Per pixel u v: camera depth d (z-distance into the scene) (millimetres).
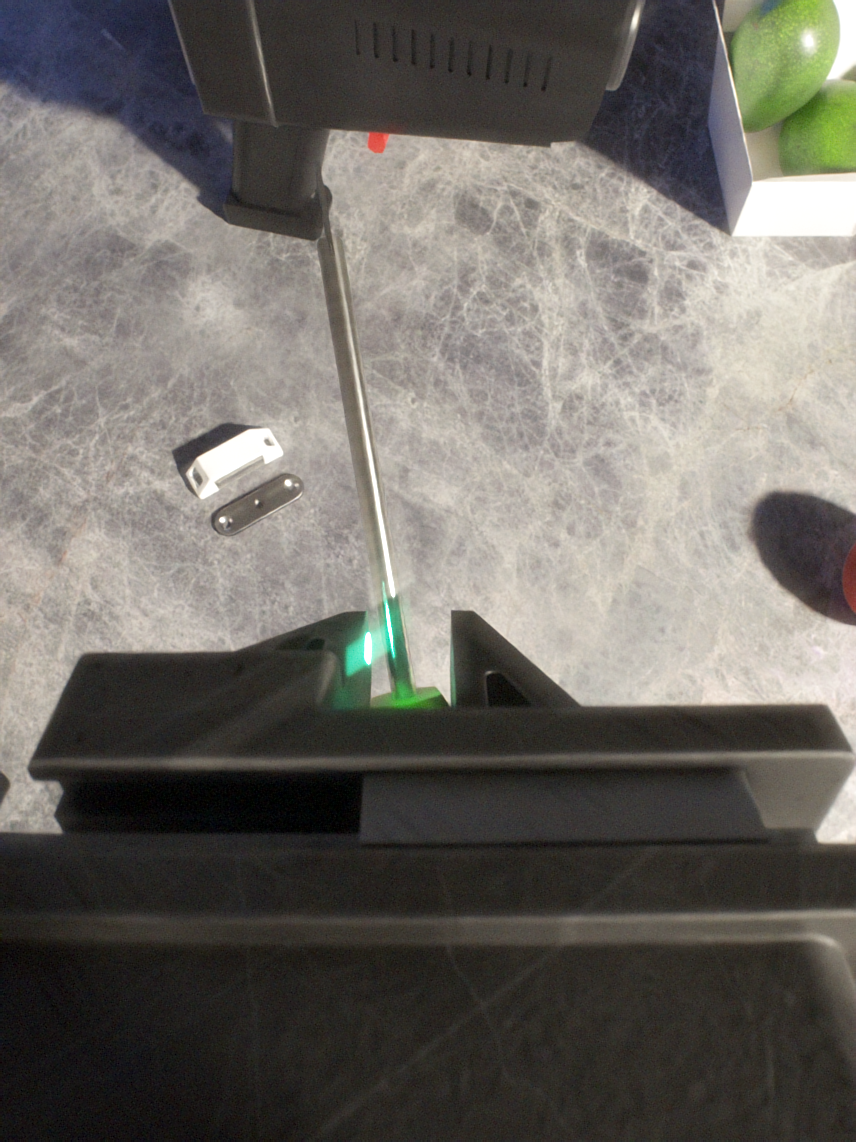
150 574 447
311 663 87
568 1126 55
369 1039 60
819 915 63
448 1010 61
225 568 449
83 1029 60
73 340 486
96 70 544
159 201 515
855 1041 59
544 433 475
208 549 452
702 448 474
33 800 413
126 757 77
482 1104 56
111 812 84
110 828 85
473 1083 57
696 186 526
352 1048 59
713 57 558
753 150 535
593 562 454
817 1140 53
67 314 491
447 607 445
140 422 472
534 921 63
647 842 72
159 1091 57
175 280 499
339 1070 58
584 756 76
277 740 79
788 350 494
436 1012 61
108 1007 62
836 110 468
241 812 84
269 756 77
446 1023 61
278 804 84
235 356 485
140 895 66
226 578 447
